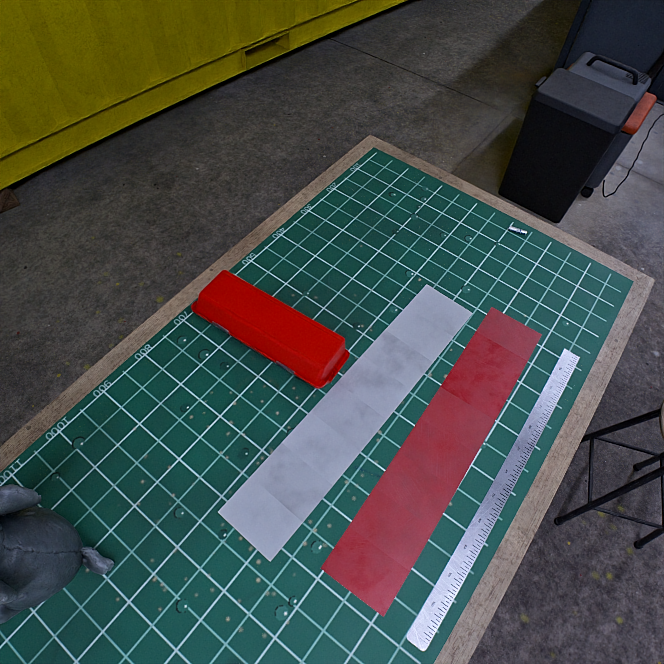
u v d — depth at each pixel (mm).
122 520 730
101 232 2254
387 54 3233
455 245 1065
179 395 848
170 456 788
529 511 759
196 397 847
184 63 2541
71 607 662
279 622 665
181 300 959
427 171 1199
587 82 2044
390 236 1072
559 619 1448
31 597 610
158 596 676
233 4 2554
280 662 638
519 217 1122
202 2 2393
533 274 1028
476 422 839
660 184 2604
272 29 2850
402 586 695
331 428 824
